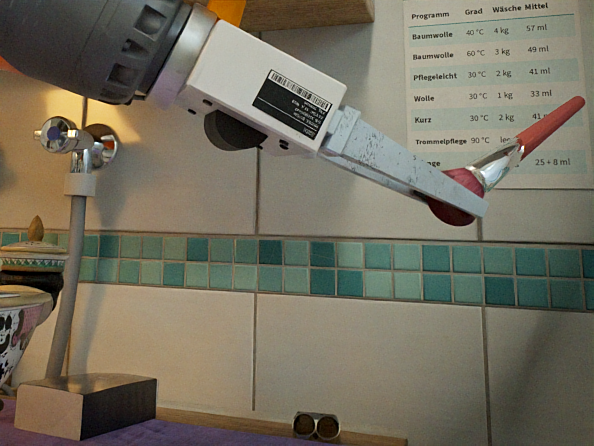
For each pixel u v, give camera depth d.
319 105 0.427
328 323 0.669
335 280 0.676
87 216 0.790
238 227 0.722
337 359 0.660
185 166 0.759
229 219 0.728
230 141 0.441
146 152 0.780
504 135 0.645
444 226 0.649
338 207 0.689
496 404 0.604
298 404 0.664
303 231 0.697
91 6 0.411
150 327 0.735
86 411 0.567
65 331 0.739
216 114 0.443
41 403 0.583
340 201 0.689
